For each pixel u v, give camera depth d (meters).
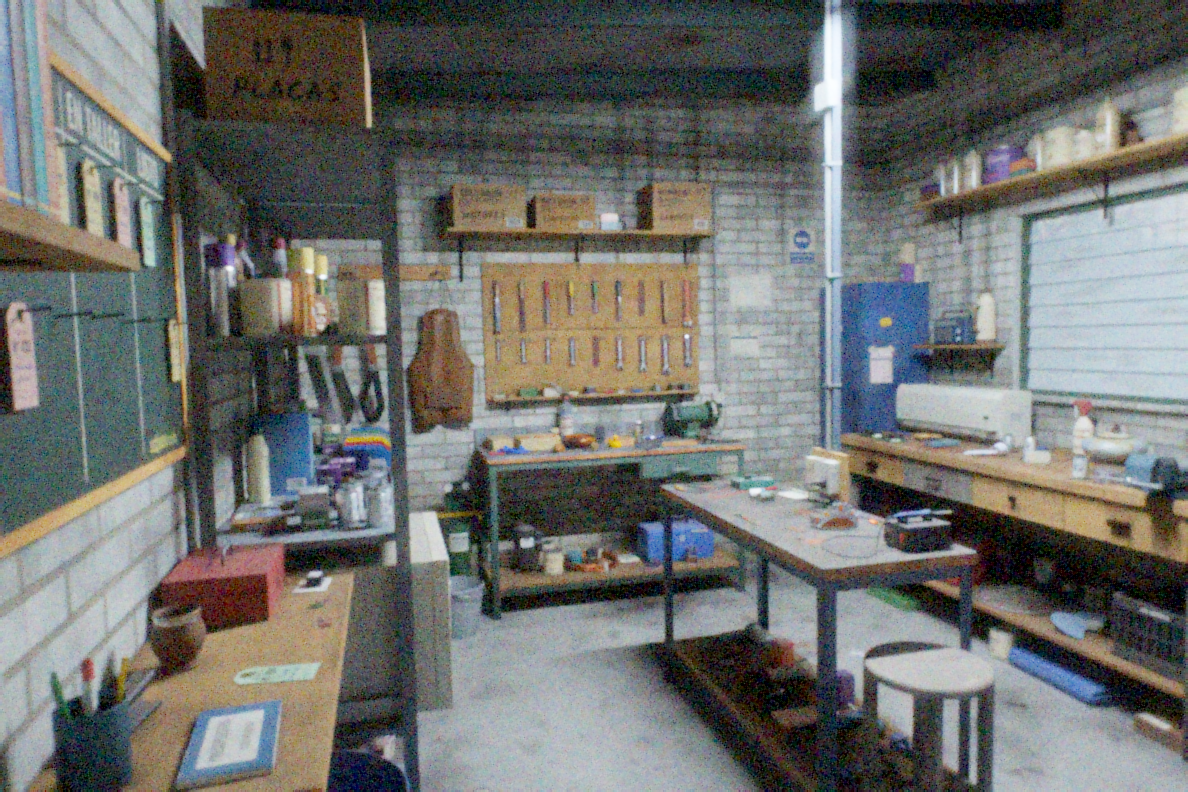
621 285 4.806
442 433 4.600
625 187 4.792
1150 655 2.983
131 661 1.288
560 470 4.798
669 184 4.564
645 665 3.581
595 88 4.174
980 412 4.037
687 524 4.683
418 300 4.517
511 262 4.625
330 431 3.209
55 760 0.889
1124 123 3.531
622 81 4.210
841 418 4.955
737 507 2.900
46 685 0.985
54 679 0.889
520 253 4.652
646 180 4.823
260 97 1.750
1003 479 3.419
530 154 4.630
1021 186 3.967
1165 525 2.712
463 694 3.327
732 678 3.015
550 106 4.643
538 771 2.718
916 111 4.883
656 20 3.292
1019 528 4.216
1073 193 3.805
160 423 1.477
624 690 3.330
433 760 2.805
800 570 2.257
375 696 1.892
